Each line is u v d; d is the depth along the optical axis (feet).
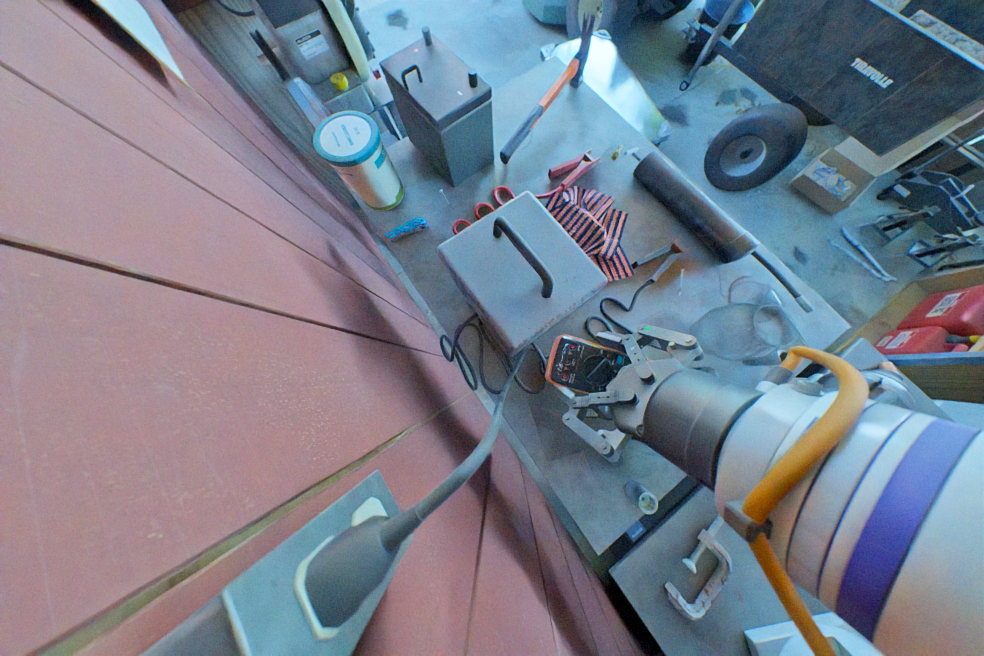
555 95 1.851
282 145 2.777
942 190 4.236
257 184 1.465
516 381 1.480
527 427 1.441
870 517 0.273
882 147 3.341
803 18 3.257
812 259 4.496
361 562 0.335
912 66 2.876
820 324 1.566
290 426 0.653
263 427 0.588
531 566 1.511
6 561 0.259
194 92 1.494
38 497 0.295
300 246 1.453
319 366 0.915
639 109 3.889
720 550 1.243
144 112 0.941
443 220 1.769
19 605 0.252
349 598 0.324
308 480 0.604
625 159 1.878
